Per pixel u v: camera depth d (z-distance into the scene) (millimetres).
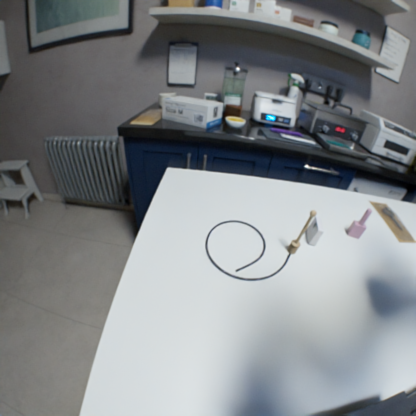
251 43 836
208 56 897
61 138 1109
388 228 466
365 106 959
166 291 292
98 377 176
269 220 448
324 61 842
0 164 1232
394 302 280
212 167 790
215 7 631
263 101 808
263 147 695
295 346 234
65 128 1168
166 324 251
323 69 872
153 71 954
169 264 333
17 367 562
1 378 479
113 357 201
